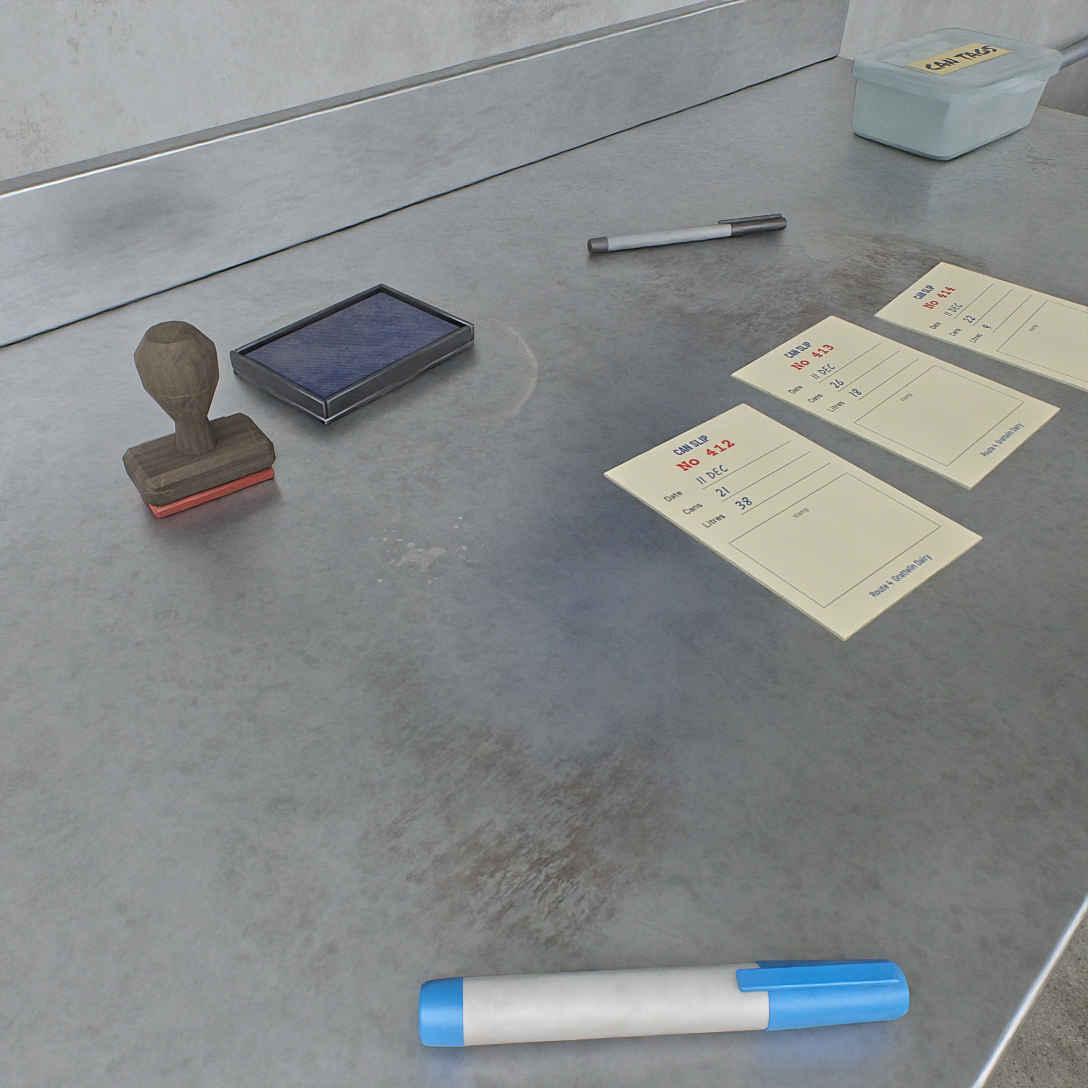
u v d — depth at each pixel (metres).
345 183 0.668
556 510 0.459
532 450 0.494
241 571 0.422
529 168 0.781
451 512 0.456
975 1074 0.276
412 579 0.421
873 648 0.398
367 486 0.469
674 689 0.379
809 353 0.571
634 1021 0.270
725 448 0.497
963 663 0.393
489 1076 0.272
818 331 0.591
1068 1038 1.138
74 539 0.435
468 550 0.436
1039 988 0.296
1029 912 0.313
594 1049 0.278
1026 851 0.329
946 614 0.413
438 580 0.421
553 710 0.369
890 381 0.550
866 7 1.070
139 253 0.586
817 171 0.791
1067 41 1.527
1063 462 0.498
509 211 0.716
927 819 0.338
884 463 0.493
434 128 0.701
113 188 0.557
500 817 0.334
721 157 0.809
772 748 0.359
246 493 0.463
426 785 0.343
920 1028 0.285
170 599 0.409
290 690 0.374
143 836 0.325
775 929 0.306
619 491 0.471
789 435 0.508
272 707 0.367
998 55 0.841
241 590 0.414
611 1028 0.271
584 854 0.324
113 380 0.533
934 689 0.382
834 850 0.328
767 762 0.354
